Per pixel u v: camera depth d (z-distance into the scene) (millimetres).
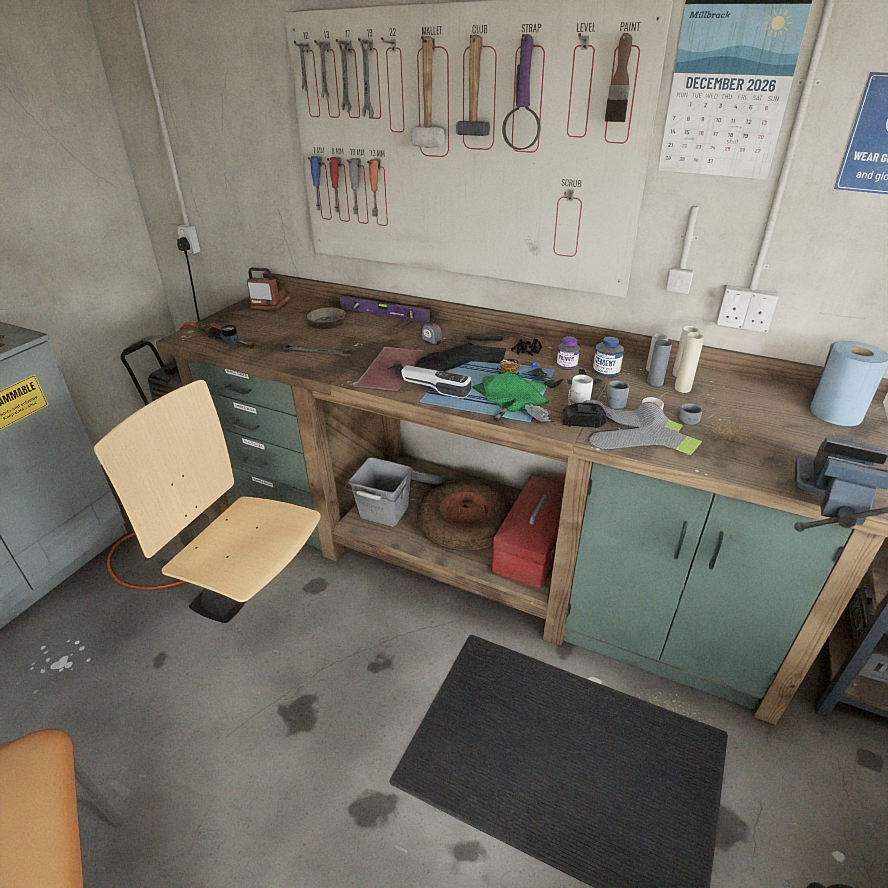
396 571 2419
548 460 2455
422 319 2269
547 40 1634
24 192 2267
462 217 2030
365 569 2431
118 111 2504
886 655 1741
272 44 2036
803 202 1592
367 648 2111
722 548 1584
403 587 2347
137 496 1764
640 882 1489
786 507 1396
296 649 2110
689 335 1740
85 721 1880
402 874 1520
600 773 1724
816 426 1635
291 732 1851
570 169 1791
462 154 1915
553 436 1612
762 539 1515
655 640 1877
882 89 1388
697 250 1780
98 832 1603
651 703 1909
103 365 2777
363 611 2250
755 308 1752
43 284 2427
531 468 2518
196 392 1919
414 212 2101
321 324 2216
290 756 1787
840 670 1759
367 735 1841
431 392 1821
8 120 2147
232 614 2240
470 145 1888
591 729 1841
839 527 1403
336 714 1901
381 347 2097
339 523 2399
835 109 1454
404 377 1829
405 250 2199
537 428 1646
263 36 2035
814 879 1480
